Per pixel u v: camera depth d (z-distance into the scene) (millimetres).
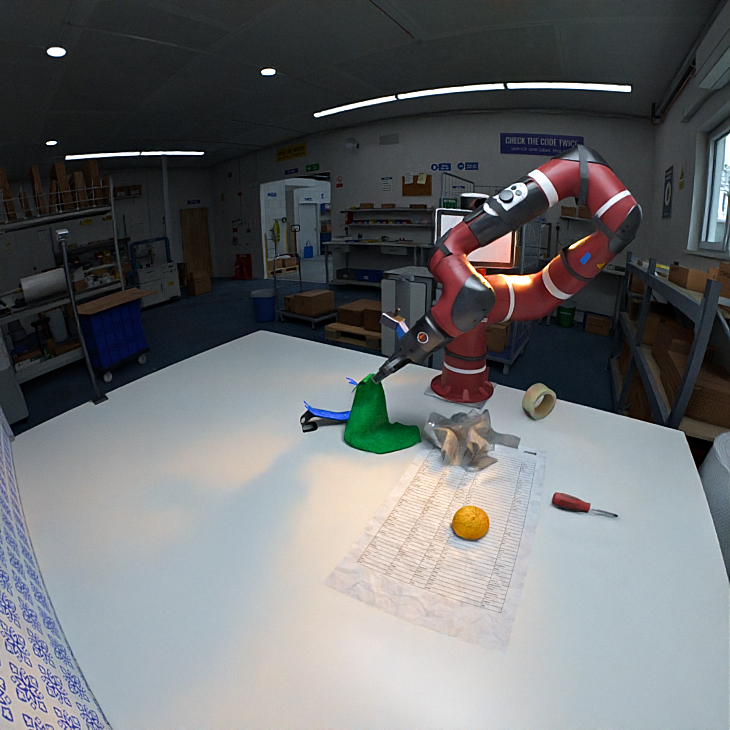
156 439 870
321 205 11986
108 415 974
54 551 470
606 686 290
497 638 398
